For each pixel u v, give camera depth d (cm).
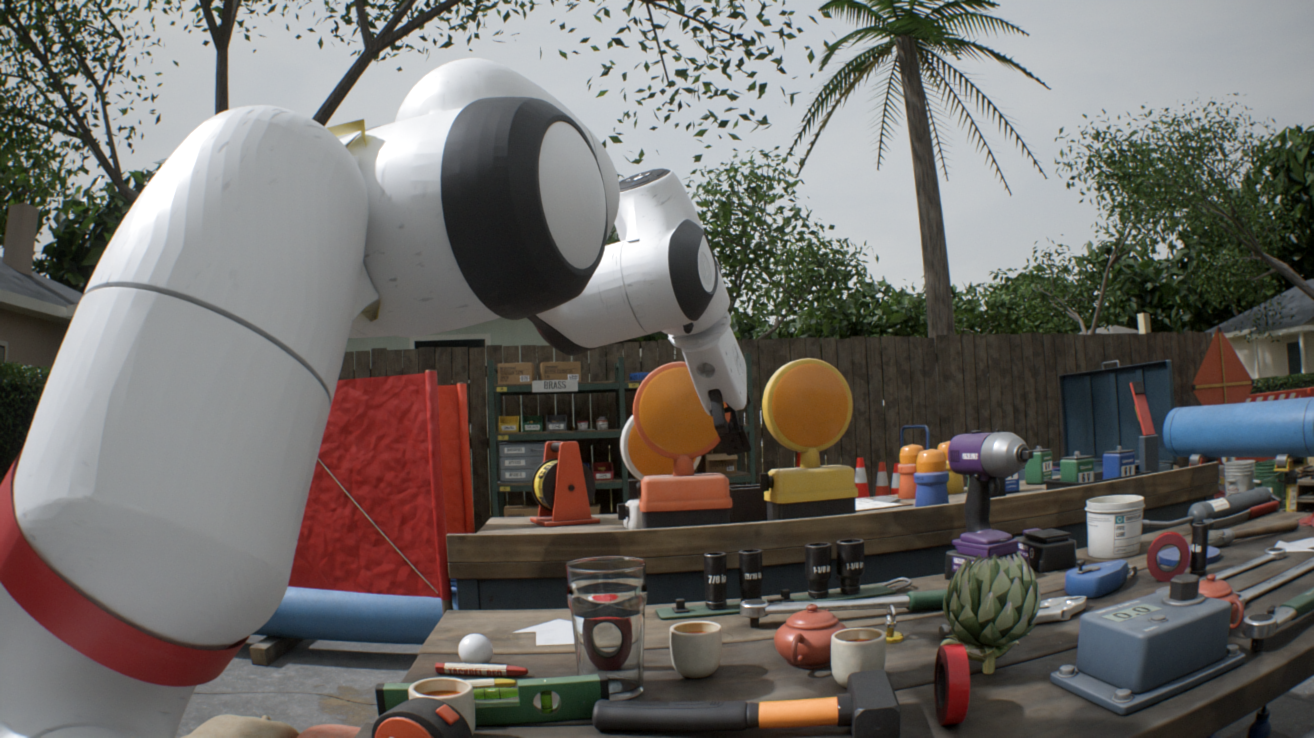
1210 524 113.4
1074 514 135.6
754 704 62.3
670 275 68.0
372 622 309.9
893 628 86.5
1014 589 65.4
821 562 110.7
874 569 132.4
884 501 184.6
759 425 633.8
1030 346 664.5
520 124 30.0
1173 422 330.3
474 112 30.6
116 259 20.1
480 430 613.4
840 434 146.6
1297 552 82.8
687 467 141.8
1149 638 51.7
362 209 27.7
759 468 630.4
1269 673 47.9
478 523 606.1
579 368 567.5
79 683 17.7
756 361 638.6
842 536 130.9
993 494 110.2
